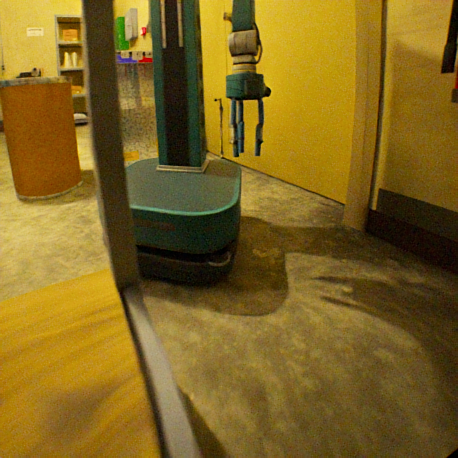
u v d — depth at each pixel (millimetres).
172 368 408
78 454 182
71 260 723
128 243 363
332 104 972
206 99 1892
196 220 552
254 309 523
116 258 356
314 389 371
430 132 592
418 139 616
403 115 644
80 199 1182
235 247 626
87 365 236
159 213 576
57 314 296
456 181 558
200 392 372
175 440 194
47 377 228
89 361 240
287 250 727
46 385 222
